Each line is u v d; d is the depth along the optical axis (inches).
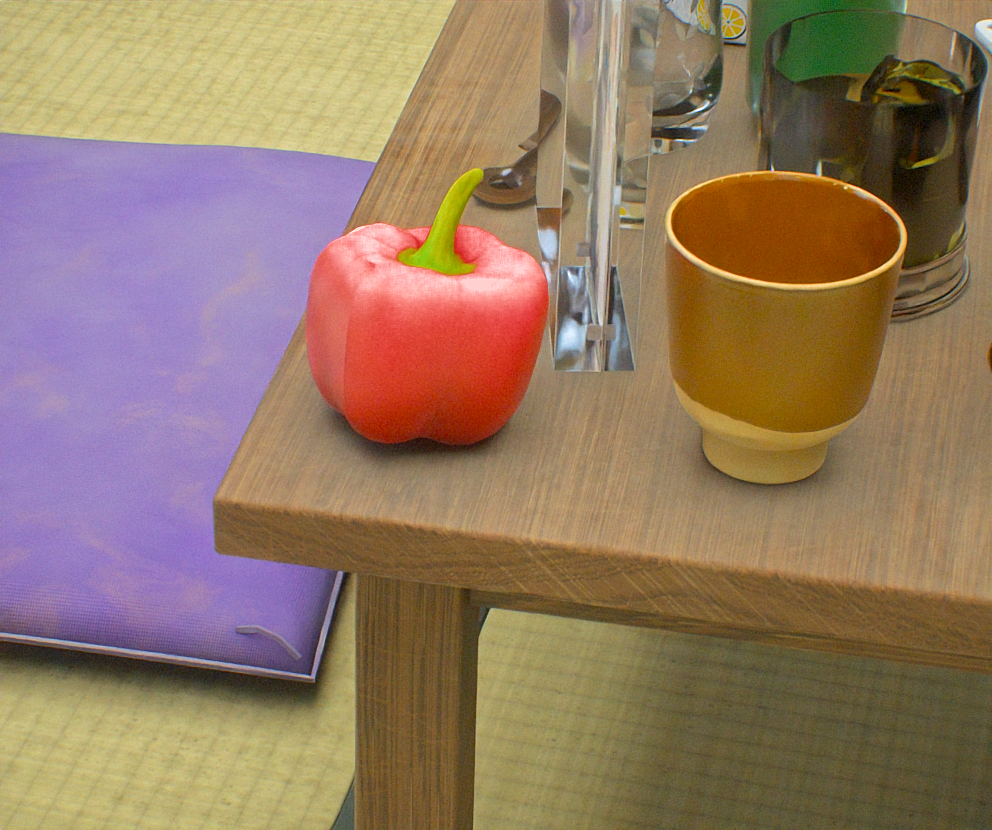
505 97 46.48
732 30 48.25
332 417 37.91
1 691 52.98
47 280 62.15
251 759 51.49
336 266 36.39
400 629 38.81
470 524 35.84
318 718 52.57
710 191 36.56
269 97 74.99
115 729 52.11
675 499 36.47
